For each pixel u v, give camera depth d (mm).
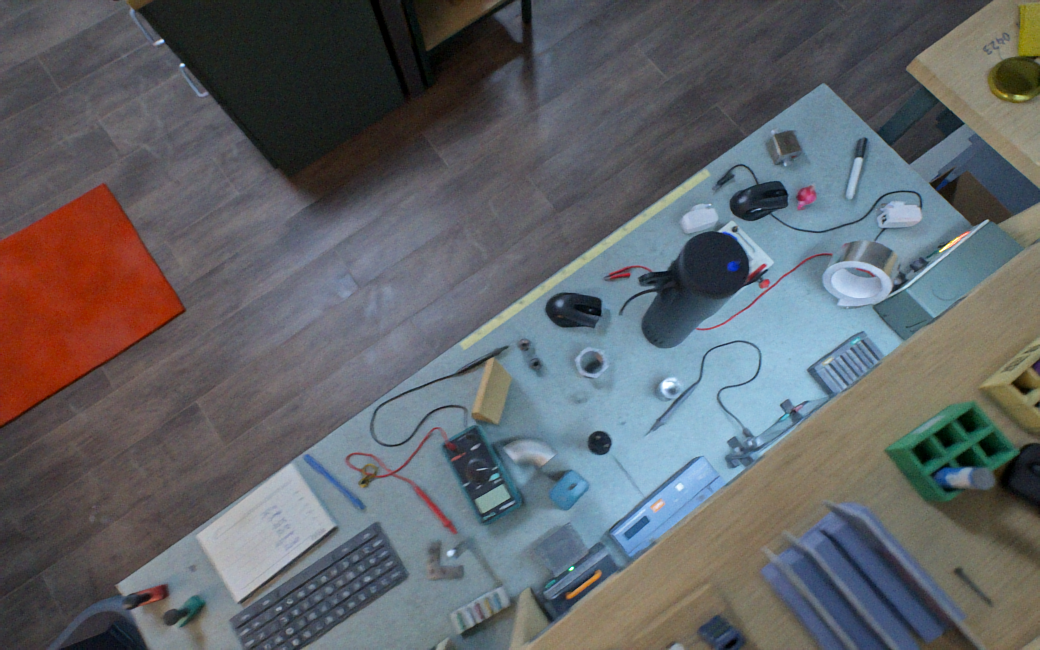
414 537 927
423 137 1984
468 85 2027
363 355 1808
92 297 1874
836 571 468
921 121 1940
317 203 1937
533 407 970
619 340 993
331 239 1904
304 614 899
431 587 908
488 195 1925
